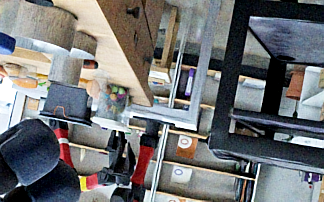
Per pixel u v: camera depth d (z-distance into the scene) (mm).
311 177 4449
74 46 1098
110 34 1077
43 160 168
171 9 4251
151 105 2409
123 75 1623
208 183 5928
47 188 176
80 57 1214
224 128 1532
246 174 5925
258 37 1803
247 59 5506
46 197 175
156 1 2113
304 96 4925
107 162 5991
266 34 1752
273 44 1861
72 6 912
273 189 5907
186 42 5305
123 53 1257
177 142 5990
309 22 1502
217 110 1549
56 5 927
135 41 1731
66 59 1300
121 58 1332
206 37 2528
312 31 1610
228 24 4347
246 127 1687
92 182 2453
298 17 1511
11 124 6086
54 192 176
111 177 2414
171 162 5684
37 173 169
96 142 6020
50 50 1037
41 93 2547
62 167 182
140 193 2457
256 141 1496
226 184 5920
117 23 1086
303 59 1986
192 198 5729
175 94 5870
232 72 1552
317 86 4931
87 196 5955
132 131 6020
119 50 1231
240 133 1637
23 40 1031
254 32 1753
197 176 5940
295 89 5500
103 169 2412
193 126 2593
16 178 166
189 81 5795
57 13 928
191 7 4086
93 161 5997
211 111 5937
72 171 183
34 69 1931
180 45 5496
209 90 6043
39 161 167
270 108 2072
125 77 1658
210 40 2524
